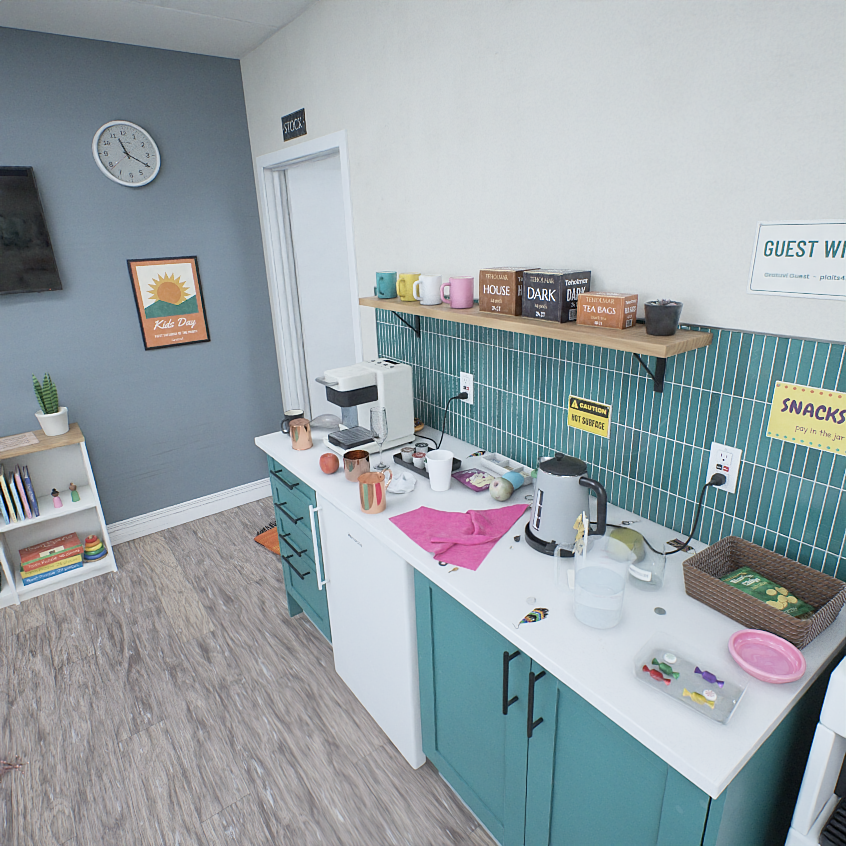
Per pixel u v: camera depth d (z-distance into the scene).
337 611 2.024
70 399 2.925
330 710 2.074
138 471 3.221
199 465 3.428
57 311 2.795
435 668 1.552
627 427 1.538
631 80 1.309
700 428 1.366
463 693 1.457
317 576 1.983
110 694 2.183
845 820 0.949
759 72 1.100
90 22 2.397
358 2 2.069
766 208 1.143
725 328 1.262
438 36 1.779
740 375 1.261
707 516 1.404
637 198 1.363
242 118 3.086
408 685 1.676
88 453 3.040
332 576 1.985
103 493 3.137
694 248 1.279
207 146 3.016
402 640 1.637
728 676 1.011
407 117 1.992
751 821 1.005
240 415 3.507
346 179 2.388
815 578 1.168
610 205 1.426
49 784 1.832
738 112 1.145
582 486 1.361
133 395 3.104
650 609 1.191
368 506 1.619
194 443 3.376
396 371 2.014
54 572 2.835
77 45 2.586
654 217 1.339
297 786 1.795
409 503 1.684
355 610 1.881
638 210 1.368
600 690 0.991
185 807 1.742
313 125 2.536
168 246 3.023
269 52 2.717
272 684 2.202
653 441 1.481
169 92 2.849
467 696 1.444
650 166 1.319
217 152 3.053
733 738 0.891
